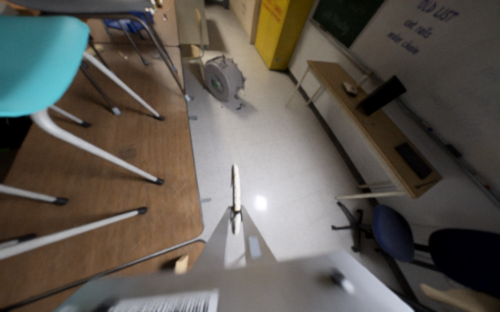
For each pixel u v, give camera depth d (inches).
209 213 44.48
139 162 20.79
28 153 17.83
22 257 13.34
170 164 21.76
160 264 15.77
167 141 23.52
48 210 15.60
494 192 29.76
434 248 33.31
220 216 44.80
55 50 8.56
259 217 47.41
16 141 34.75
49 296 12.59
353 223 50.94
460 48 30.17
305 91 86.50
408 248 35.32
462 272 27.21
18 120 40.11
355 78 55.64
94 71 27.27
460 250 29.13
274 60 90.09
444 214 38.91
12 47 8.10
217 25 115.31
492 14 25.53
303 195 55.25
